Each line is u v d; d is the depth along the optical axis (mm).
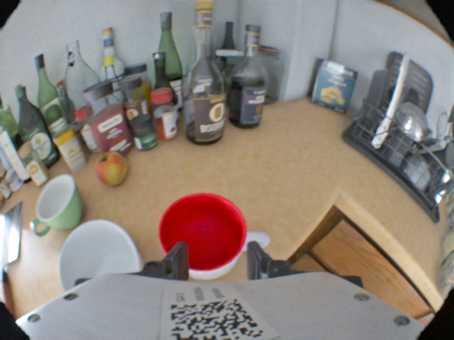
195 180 292
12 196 189
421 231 173
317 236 398
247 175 305
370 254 241
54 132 296
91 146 317
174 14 412
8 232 116
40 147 243
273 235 220
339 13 444
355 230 276
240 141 382
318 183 294
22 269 90
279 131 426
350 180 301
